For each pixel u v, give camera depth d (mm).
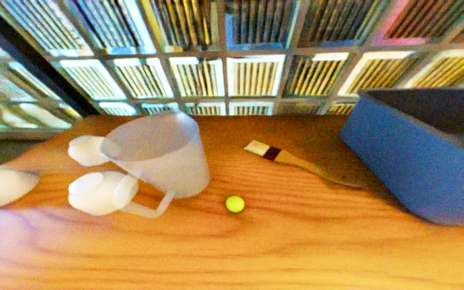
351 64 447
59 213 227
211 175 277
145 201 238
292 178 265
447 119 324
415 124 184
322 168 272
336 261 170
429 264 165
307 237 190
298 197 235
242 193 244
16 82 554
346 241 185
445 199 169
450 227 194
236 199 213
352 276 159
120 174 242
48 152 348
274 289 153
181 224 208
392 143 226
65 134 410
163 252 182
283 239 189
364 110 274
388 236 188
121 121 460
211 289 155
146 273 167
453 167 160
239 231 199
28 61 362
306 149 327
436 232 190
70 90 447
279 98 559
